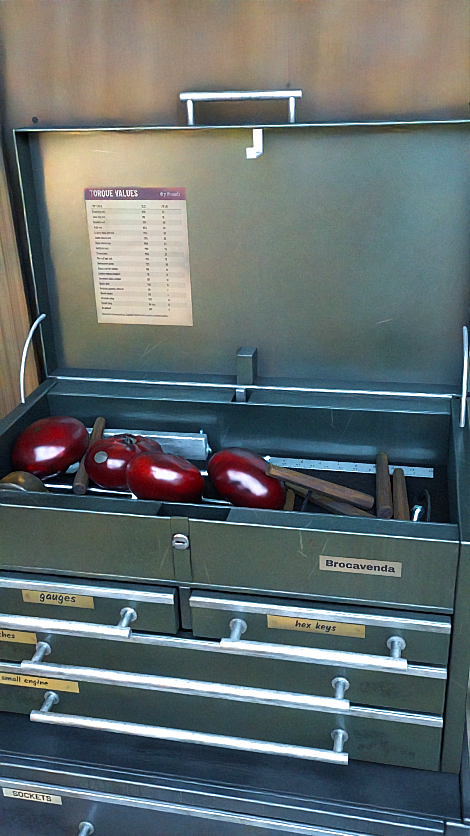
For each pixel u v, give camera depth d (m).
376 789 0.940
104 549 0.918
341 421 1.137
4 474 1.103
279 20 1.039
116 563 0.923
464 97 1.032
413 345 1.159
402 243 1.106
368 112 1.062
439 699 0.892
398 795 0.932
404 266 1.118
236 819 0.951
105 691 0.995
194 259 1.177
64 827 1.025
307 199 1.110
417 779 0.951
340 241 1.123
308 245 1.134
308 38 1.041
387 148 1.063
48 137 1.152
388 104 1.054
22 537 0.936
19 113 1.159
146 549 0.906
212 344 1.223
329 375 1.203
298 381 1.201
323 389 1.172
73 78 1.123
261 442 1.177
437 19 1.002
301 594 0.888
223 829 0.965
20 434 1.142
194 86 1.094
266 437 1.172
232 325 1.204
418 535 0.839
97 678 0.933
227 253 1.163
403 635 0.866
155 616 0.927
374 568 0.853
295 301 1.169
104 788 0.979
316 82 1.060
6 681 1.023
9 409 1.340
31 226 1.181
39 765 0.993
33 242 1.189
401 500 1.015
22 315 1.260
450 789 0.937
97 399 1.204
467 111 1.038
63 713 1.026
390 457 1.144
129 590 0.921
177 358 1.244
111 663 0.973
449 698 0.905
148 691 0.980
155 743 1.013
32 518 0.921
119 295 1.223
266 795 0.941
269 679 0.931
